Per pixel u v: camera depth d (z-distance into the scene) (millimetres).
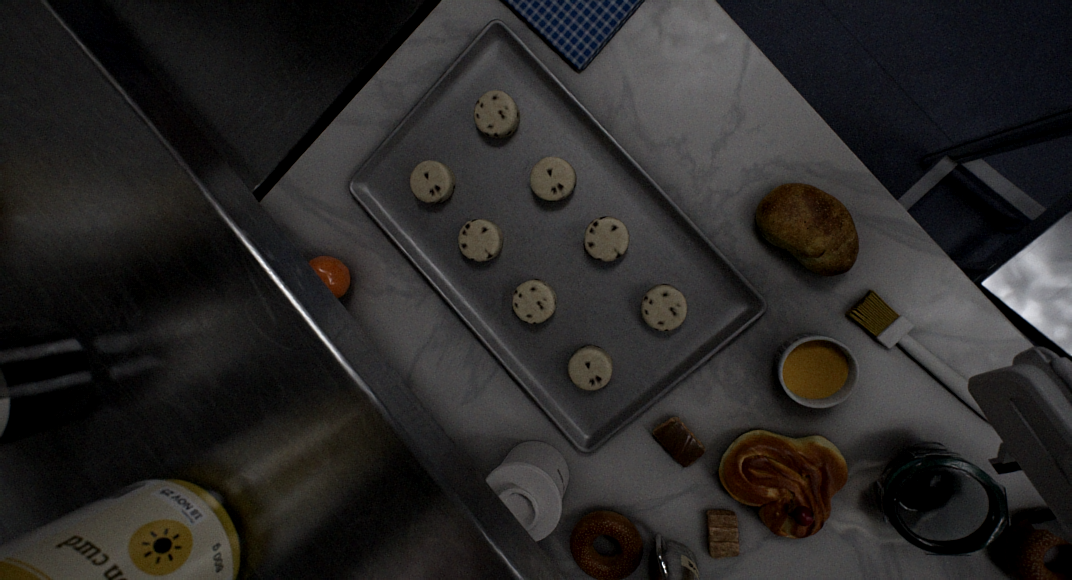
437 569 260
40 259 291
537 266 723
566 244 711
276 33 770
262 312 265
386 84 742
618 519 713
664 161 673
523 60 694
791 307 660
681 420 705
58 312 293
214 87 802
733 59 643
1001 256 731
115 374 290
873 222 629
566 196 692
